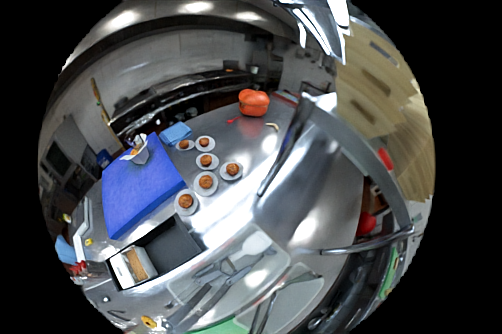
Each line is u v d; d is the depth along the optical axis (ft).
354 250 0.529
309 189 1.688
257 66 7.053
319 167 1.990
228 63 6.266
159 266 0.872
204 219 1.364
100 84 1.997
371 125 0.326
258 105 2.416
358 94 0.293
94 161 3.812
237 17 2.397
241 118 2.790
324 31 0.735
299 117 0.593
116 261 0.543
